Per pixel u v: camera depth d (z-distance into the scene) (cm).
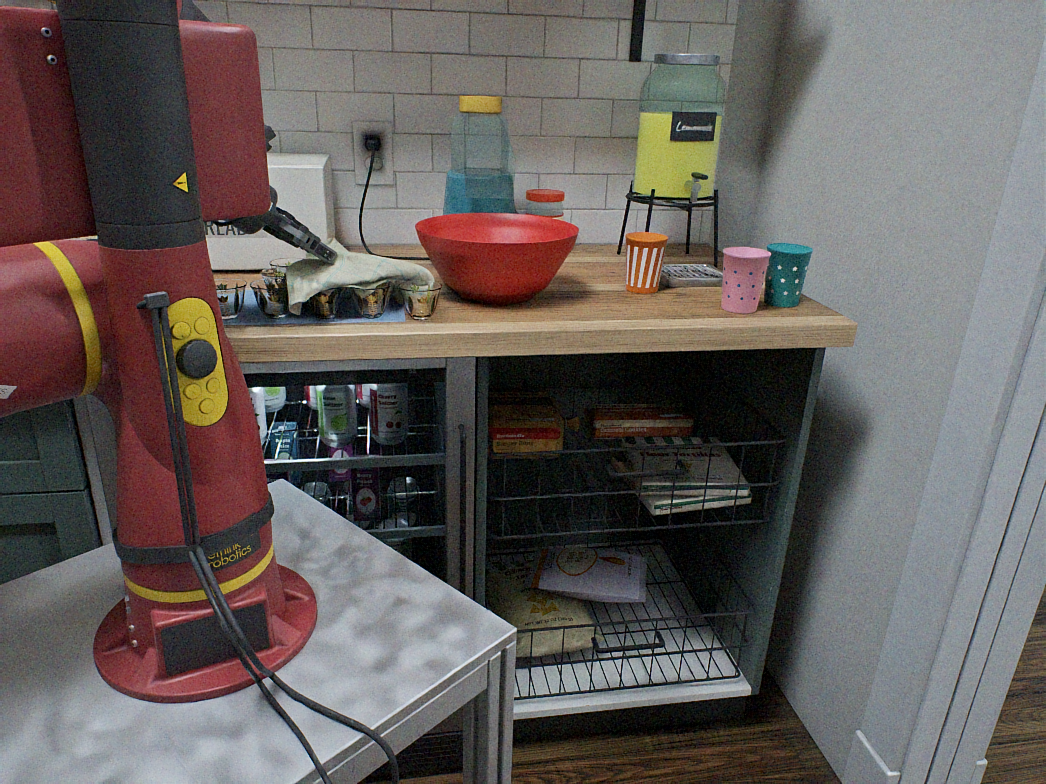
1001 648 123.9
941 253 118.6
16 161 55.5
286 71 149.9
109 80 55.0
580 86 159.8
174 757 63.2
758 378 149.4
